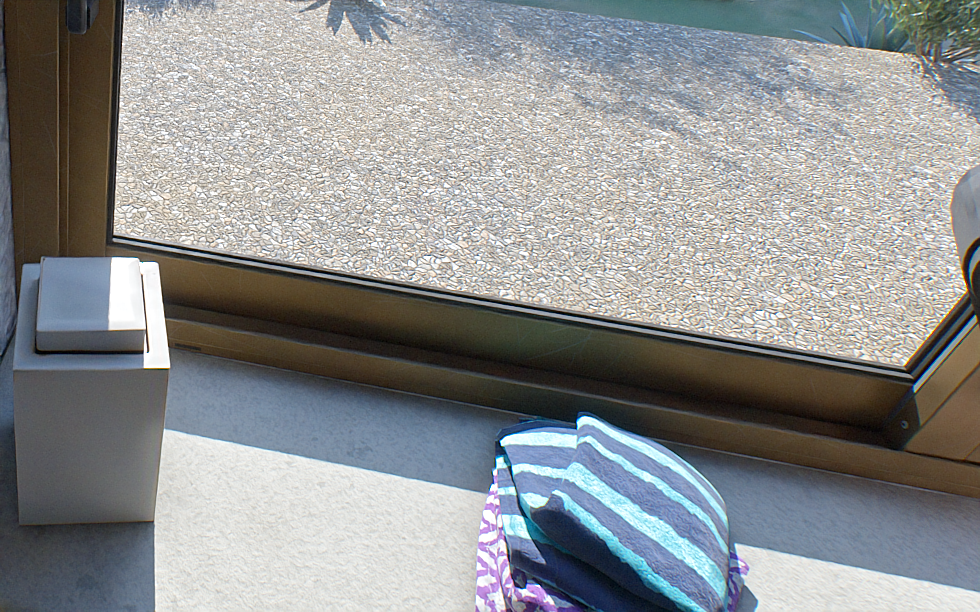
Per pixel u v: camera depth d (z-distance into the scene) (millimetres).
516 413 712
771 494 633
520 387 669
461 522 597
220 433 650
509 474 599
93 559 556
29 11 570
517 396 675
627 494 551
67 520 574
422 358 715
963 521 623
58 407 506
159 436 530
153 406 512
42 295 515
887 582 577
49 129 621
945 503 636
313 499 605
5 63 602
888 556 594
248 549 569
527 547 523
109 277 532
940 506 633
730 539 598
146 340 522
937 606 564
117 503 567
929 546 603
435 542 582
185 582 547
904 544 603
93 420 516
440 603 545
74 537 569
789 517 617
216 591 543
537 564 515
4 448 626
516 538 530
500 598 532
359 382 701
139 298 518
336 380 732
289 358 702
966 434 616
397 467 633
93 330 494
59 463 538
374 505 604
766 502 627
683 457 657
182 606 533
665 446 666
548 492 560
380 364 685
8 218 671
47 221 671
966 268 384
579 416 642
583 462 568
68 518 573
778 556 589
